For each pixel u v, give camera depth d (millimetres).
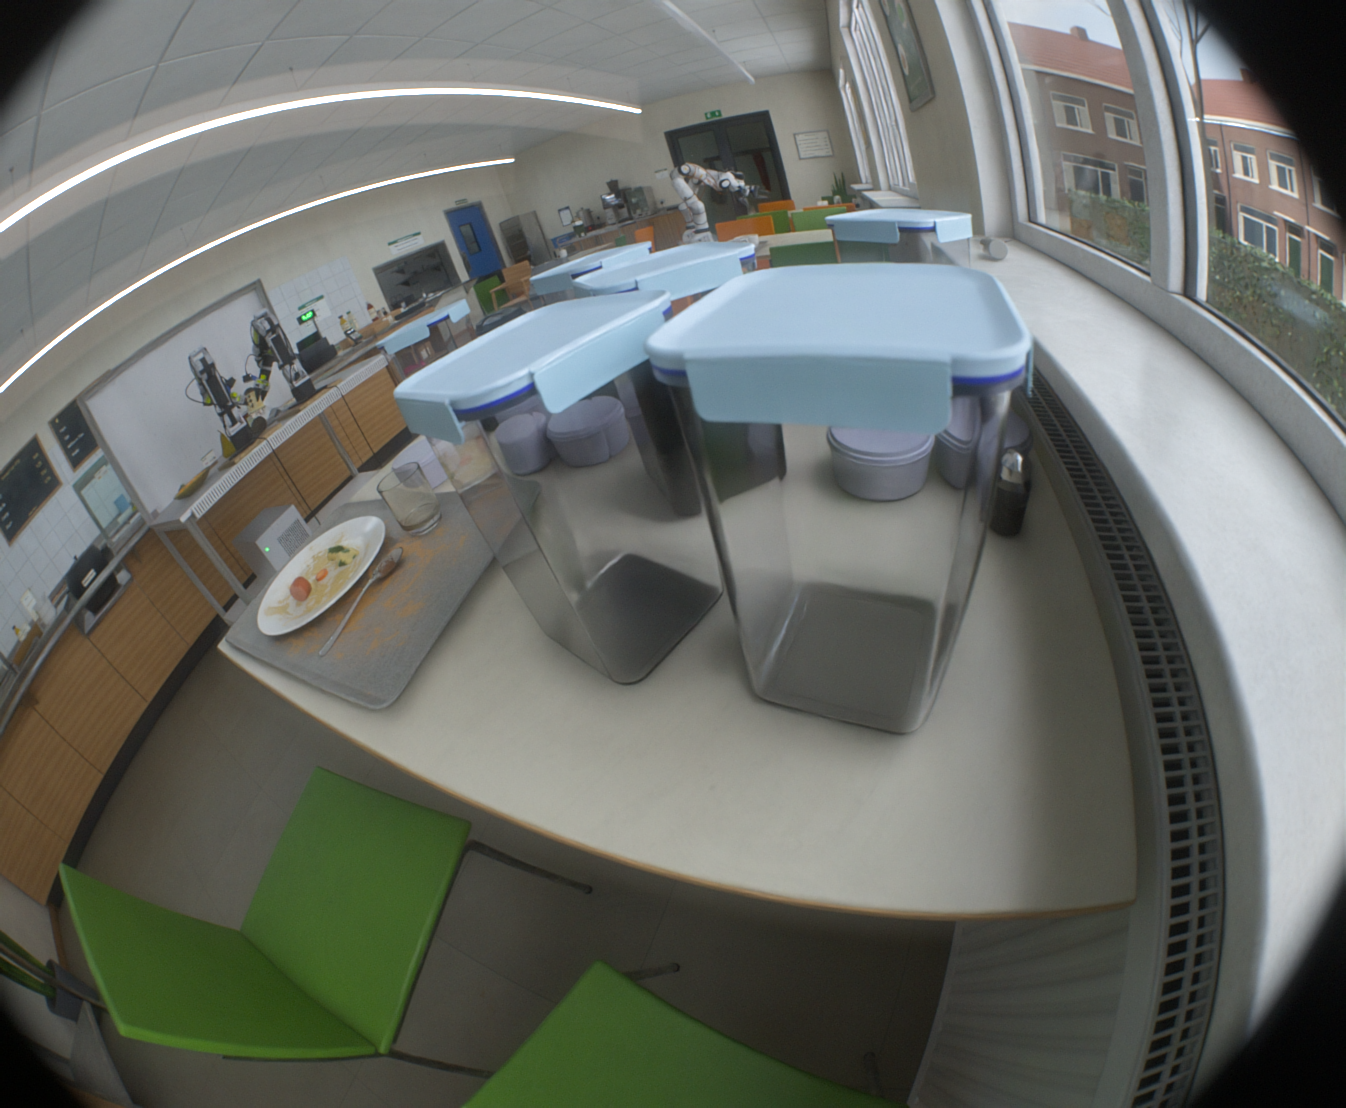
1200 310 222
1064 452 457
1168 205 200
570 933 834
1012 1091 141
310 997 404
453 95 2890
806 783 290
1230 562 116
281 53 1047
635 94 4733
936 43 555
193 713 1776
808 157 5370
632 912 847
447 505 735
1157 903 123
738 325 202
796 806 281
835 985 617
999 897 185
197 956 310
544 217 7432
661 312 268
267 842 1131
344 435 3064
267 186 2695
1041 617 310
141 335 2723
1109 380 257
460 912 907
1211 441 170
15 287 738
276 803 1254
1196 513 145
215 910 919
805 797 283
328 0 835
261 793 1299
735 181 3292
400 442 3602
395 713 439
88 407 1149
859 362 142
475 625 507
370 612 575
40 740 1017
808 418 165
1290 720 53
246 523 2425
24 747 897
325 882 566
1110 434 217
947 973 473
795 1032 566
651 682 392
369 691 464
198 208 2120
